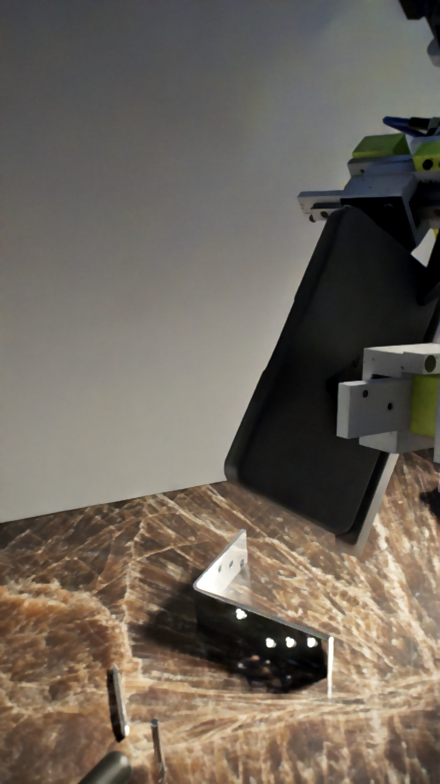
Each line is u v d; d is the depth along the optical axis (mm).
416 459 1010
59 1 699
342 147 828
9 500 920
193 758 630
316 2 755
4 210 768
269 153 811
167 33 733
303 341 381
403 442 298
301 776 611
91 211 791
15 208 770
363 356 306
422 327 428
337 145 825
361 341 403
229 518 917
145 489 962
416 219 460
